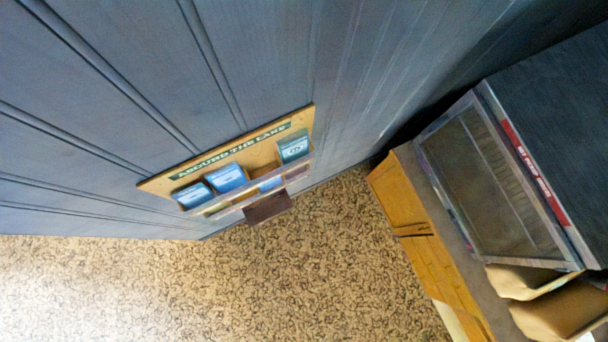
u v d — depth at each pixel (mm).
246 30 525
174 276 2457
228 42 532
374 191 2421
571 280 1481
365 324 2414
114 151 686
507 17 1026
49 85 446
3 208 694
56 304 2418
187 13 441
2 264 2460
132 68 488
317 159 1700
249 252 2489
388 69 972
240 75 638
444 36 933
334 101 1012
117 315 2409
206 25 476
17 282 2441
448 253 1615
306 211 2542
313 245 2502
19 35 362
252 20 510
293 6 524
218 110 728
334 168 2215
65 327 2393
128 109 575
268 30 551
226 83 643
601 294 1362
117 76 489
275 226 2522
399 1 654
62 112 506
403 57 938
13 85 419
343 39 690
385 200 2295
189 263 2473
